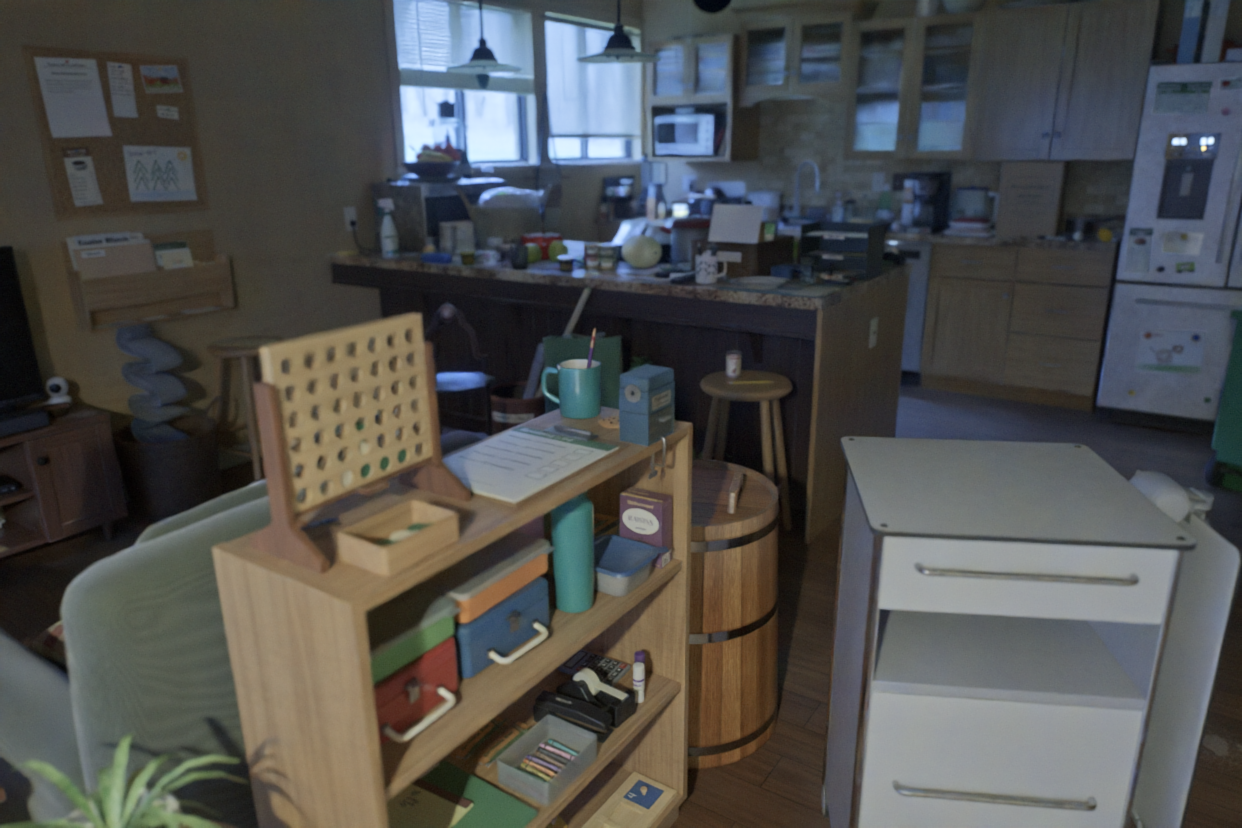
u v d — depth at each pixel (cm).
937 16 483.2
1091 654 142.8
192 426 371.2
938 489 141.3
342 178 431.1
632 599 154.9
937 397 501.2
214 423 359.4
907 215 538.5
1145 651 131.5
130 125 343.1
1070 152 463.8
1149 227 417.0
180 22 353.8
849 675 155.6
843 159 532.4
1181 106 397.9
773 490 207.9
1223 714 222.1
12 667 140.8
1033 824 140.2
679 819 189.5
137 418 350.0
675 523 167.9
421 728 117.7
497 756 155.4
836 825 167.0
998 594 129.2
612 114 610.0
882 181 555.3
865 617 139.7
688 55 562.6
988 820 141.1
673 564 167.4
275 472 105.5
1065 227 503.3
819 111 567.4
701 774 203.0
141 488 342.7
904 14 524.6
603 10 583.8
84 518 314.6
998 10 465.9
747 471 221.3
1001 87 474.9
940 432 440.6
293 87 400.8
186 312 369.3
